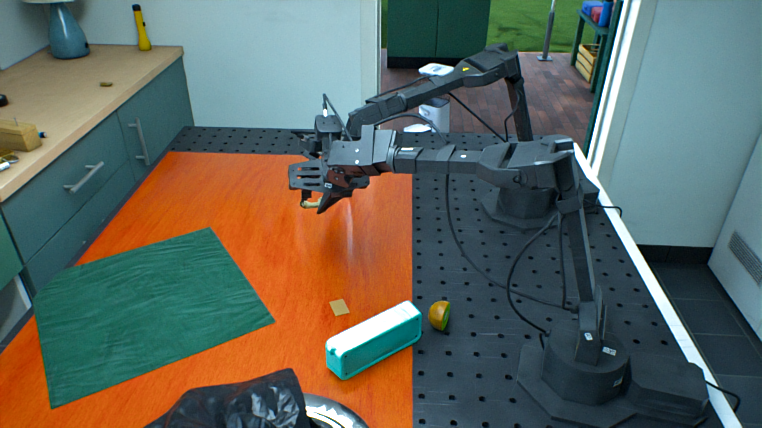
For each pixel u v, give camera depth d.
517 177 0.781
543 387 0.959
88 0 2.041
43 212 1.353
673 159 2.207
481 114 3.895
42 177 1.344
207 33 2.074
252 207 1.469
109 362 1.013
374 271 1.242
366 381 0.980
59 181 1.410
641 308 1.142
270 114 2.231
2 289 1.303
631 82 2.050
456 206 1.476
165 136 2.010
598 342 0.869
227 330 1.084
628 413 0.914
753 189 2.131
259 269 1.247
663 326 1.098
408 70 4.703
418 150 0.883
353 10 1.991
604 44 4.049
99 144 1.585
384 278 1.221
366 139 0.904
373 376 0.990
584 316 0.870
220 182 1.582
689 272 2.408
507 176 0.785
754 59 1.980
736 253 2.206
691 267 2.438
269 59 2.110
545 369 0.958
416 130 3.621
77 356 1.027
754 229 2.115
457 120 3.805
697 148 2.175
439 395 0.956
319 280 1.215
